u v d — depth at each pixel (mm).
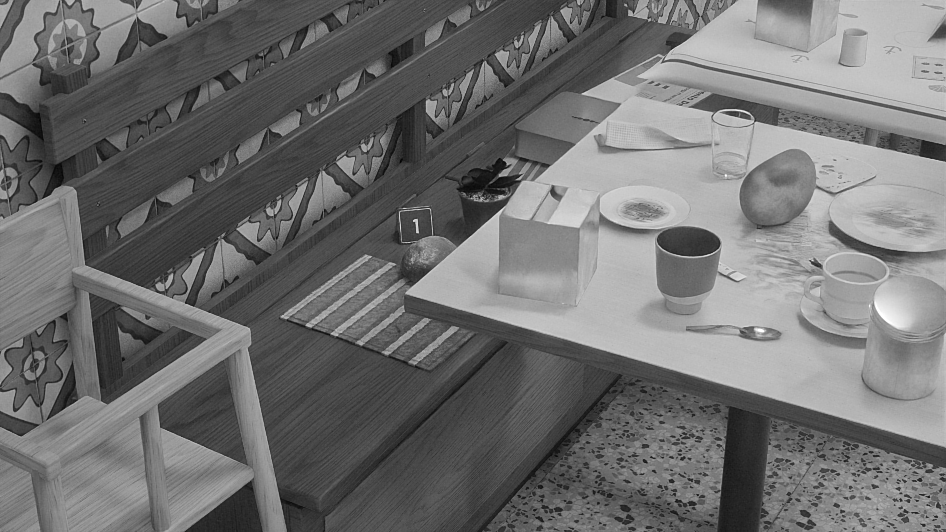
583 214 2002
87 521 1945
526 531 2820
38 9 2111
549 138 2985
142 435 1867
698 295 1982
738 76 2688
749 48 2754
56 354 2313
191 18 2390
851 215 2218
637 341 1958
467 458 2606
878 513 2864
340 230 2809
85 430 1769
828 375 1895
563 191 2069
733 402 1882
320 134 2648
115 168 2231
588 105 3105
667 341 1958
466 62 3022
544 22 3419
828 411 1832
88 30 2204
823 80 2632
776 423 3099
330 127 2669
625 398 3171
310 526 2221
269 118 2523
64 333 2316
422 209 2765
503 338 2007
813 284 2073
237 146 2571
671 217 2214
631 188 2277
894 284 1838
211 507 1985
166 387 1848
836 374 1896
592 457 3004
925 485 2934
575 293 2017
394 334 2512
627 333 1973
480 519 2723
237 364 1960
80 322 2123
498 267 2111
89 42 2210
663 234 2006
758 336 1965
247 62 2538
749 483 2336
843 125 4259
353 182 2905
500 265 2032
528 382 2745
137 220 2397
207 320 1966
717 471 2969
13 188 2153
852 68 2680
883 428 1803
